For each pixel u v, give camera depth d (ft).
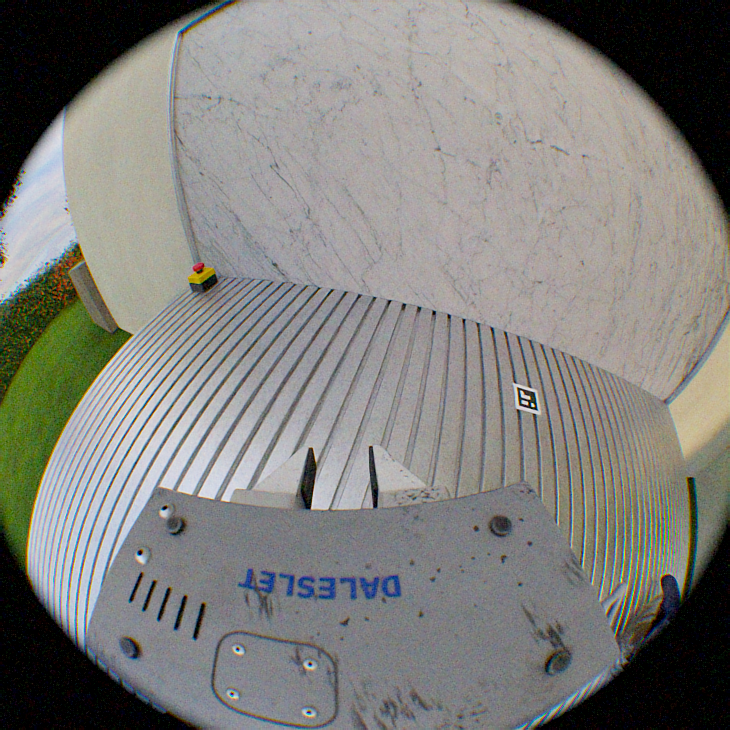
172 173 1.208
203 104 0.714
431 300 1.744
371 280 1.778
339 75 0.623
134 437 0.936
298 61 0.515
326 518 0.176
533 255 1.190
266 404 1.175
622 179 0.449
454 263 1.464
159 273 2.669
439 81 0.554
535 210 0.973
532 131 0.599
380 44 0.383
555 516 0.784
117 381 1.179
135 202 1.678
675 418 1.303
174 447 0.950
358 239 1.549
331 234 1.571
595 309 1.201
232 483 0.885
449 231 1.310
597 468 0.897
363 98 0.754
